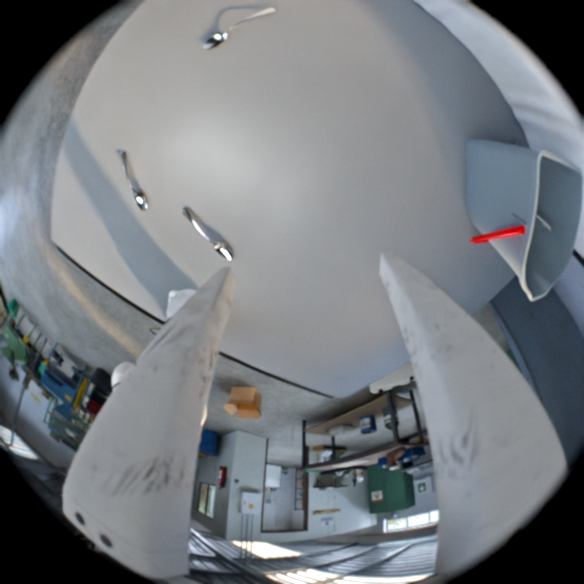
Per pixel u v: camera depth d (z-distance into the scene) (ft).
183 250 1.959
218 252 1.942
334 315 2.398
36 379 8.671
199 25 0.711
